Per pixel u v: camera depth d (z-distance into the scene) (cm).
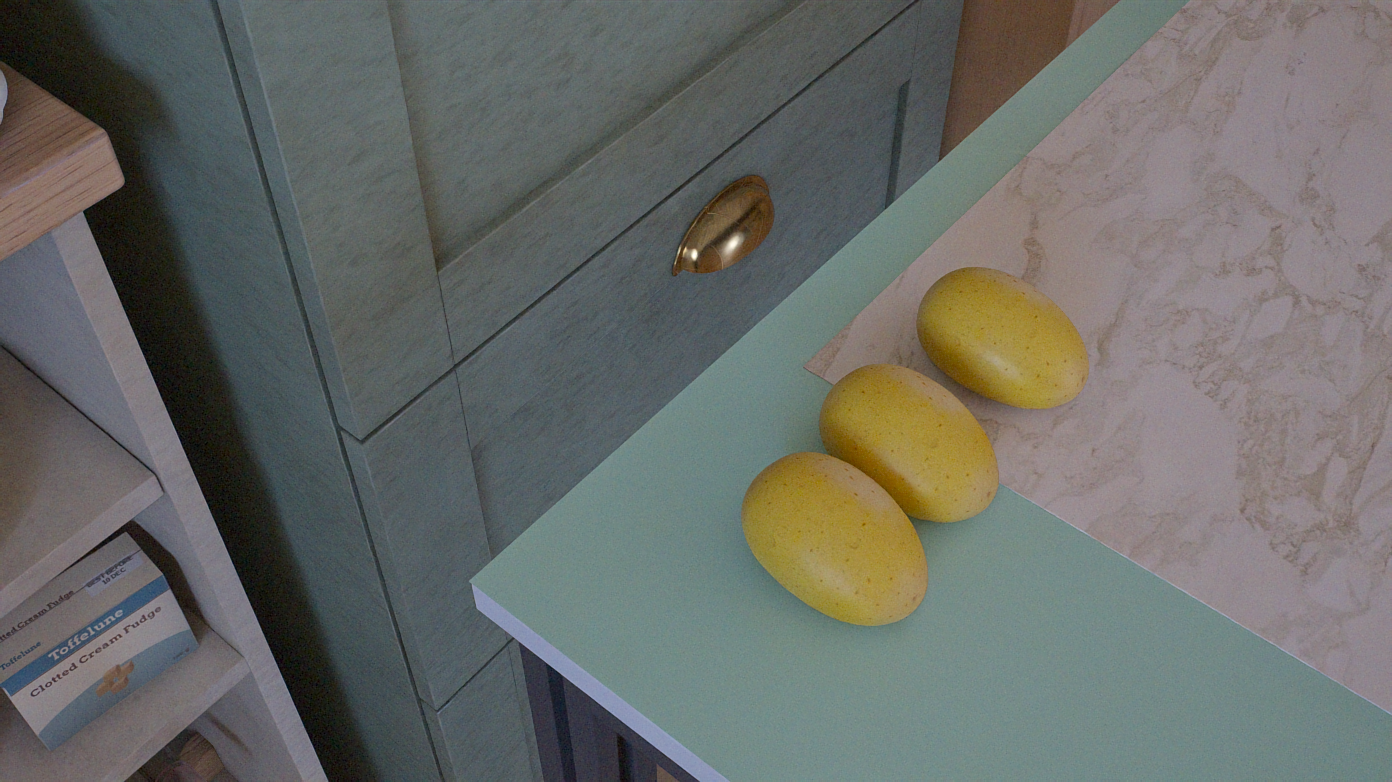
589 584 54.4
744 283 102.7
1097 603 53.7
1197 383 61.3
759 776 48.9
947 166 71.6
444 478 81.3
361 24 58.9
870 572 50.4
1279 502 56.9
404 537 80.9
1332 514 56.4
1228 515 56.4
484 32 66.6
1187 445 58.9
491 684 99.3
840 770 49.1
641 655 52.3
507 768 108.6
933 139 116.6
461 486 83.2
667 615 53.4
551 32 70.7
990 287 58.4
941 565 55.0
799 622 53.2
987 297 58.0
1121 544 55.5
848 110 100.9
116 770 84.6
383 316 69.6
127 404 71.2
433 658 90.6
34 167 56.7
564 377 88.4
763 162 94.2
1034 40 111.1
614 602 53.8
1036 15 109.6
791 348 62.9
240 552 103.0
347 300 66.8
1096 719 50.4
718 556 55.3
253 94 57.2
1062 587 54.2
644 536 55.9
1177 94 75.6
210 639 90.6
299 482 83.4
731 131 88.7
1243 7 81.5
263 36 55.0
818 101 96.4
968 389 61.1
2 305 76.5
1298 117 74.3
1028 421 59.8
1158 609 53.5
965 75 117.8
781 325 63.9
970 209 69.2
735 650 52.4
